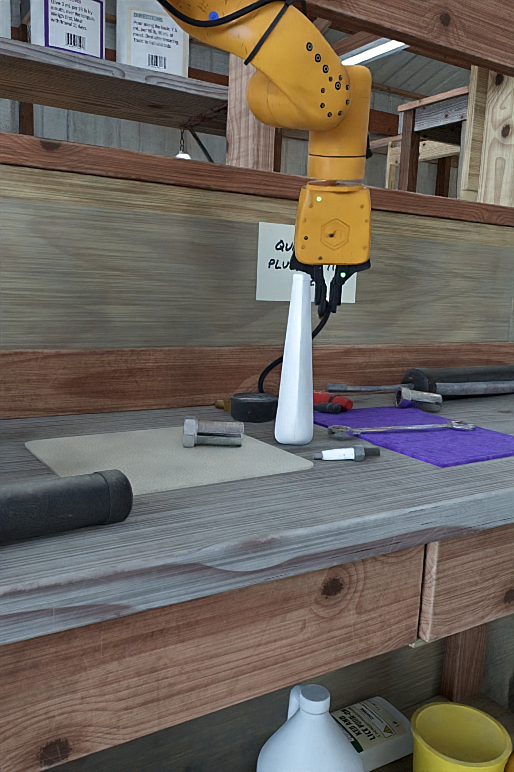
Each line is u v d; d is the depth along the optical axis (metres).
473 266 1.280
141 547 0.463
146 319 0.944
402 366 1.193
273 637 0.563
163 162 0.912
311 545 0.516
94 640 0.475
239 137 1.037
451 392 1.074
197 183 0.944
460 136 4.683
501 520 0.638
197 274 0.975
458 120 4.021
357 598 0.608
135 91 1.035
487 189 1.371
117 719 0.495
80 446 0.719
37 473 0.624
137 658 0.496
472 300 1.294
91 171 0.863
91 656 0.475
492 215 1.274
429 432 0.854
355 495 0.598
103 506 0.482
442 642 1.413
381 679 1.329
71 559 0.439
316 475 0.656
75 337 0.894
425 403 1.007
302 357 0.729
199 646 0.524
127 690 0.496
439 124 4.150
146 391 0.938
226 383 1.005
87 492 0.476
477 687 1.435
